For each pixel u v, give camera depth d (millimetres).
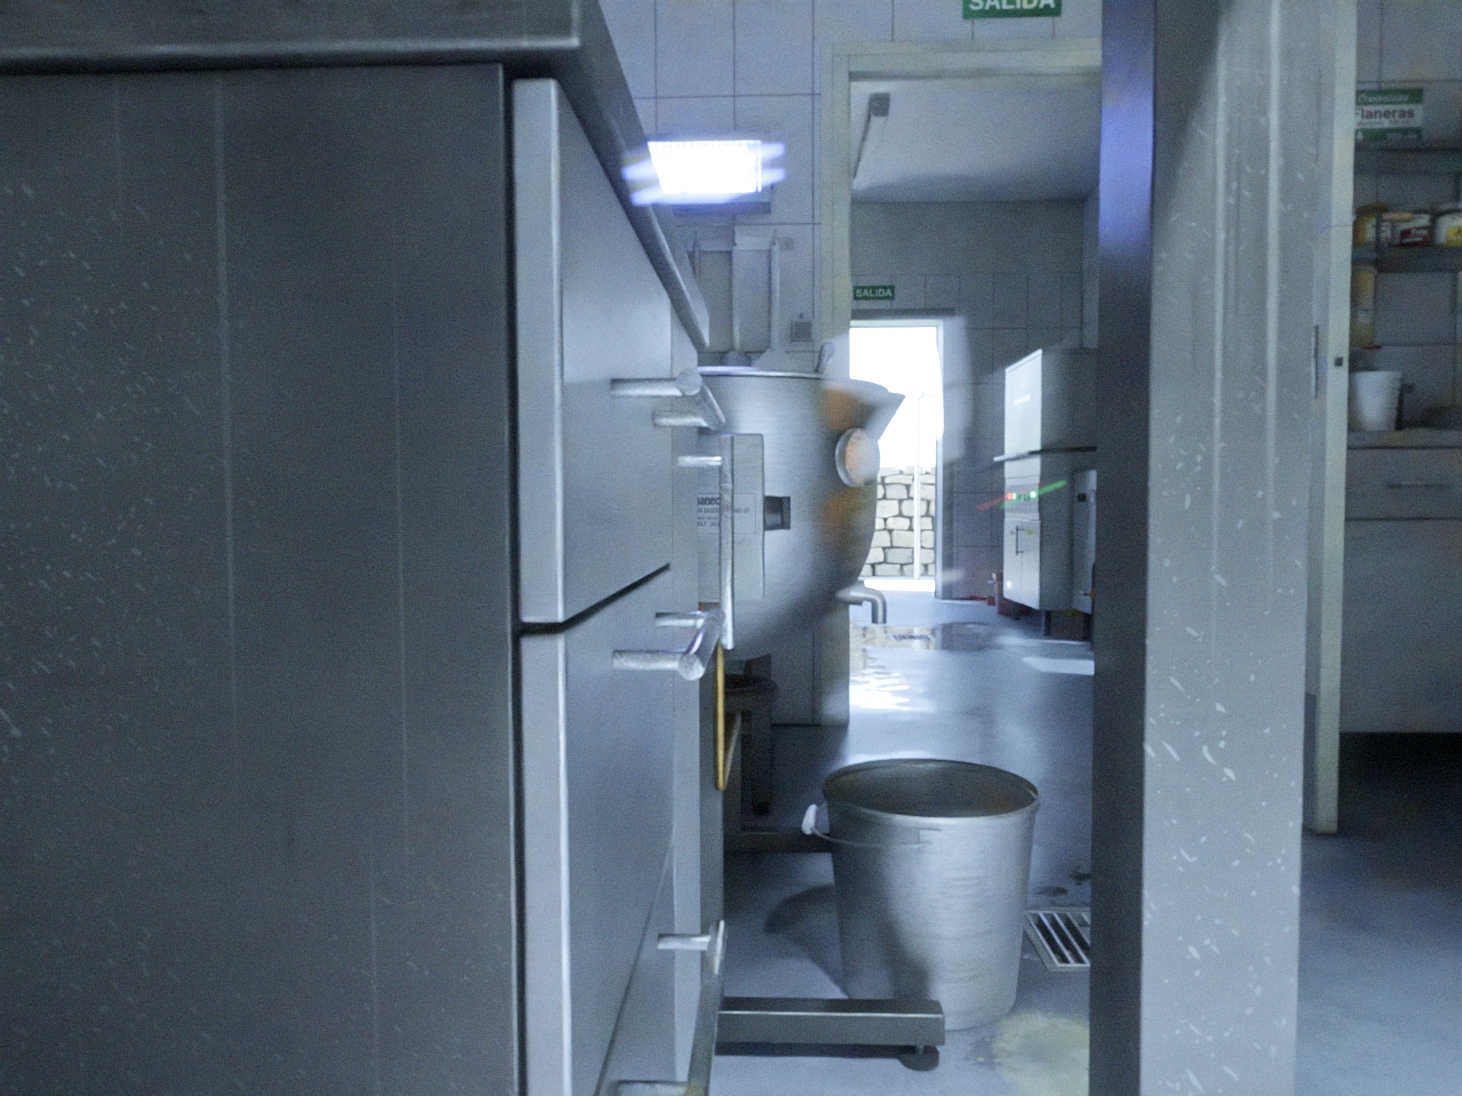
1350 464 2316
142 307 347
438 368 344
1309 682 2081
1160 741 245
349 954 355
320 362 345
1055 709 3336
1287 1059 247
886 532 9475
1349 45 1975
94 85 344
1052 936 1595
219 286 346
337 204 342
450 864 352
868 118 5376
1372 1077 1194
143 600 352
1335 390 2009
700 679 1203
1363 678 2338
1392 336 2969
